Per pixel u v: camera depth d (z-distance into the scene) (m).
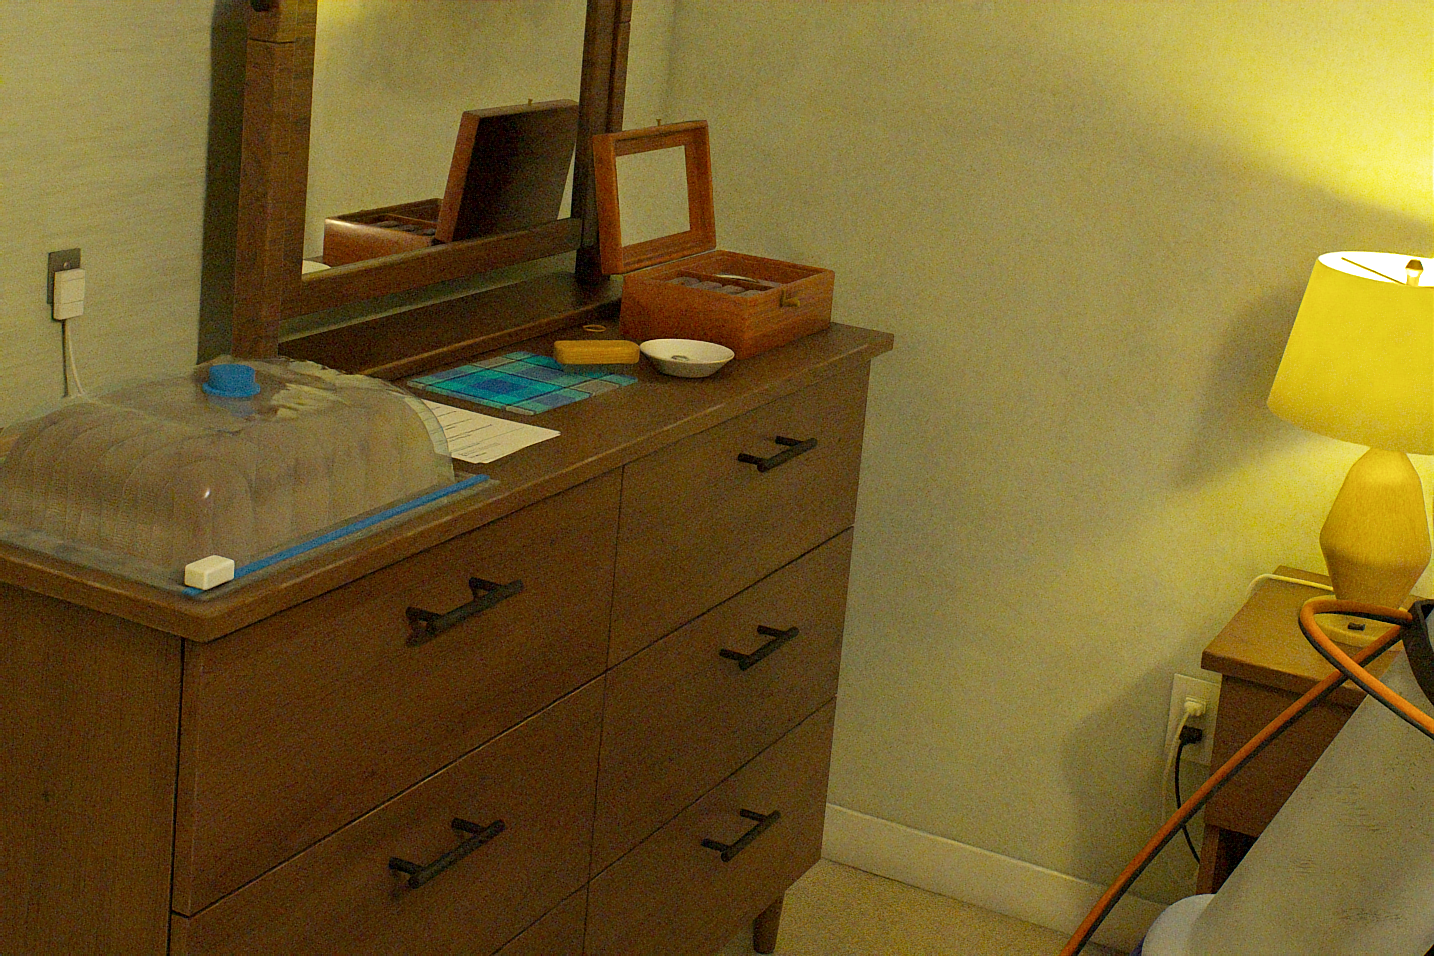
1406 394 2.359
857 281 3.014
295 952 1.776
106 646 1.647
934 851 3.044
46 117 2.021
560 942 2.201
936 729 3.033
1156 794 2.897
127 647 1.638
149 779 1.642
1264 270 2.757
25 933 1.719
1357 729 1.271
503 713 2.025
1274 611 2.564
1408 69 2.652
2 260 1.999
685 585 2.338
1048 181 2.874
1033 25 2.860
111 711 1.652
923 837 3.049
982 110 2.904
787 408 2.512
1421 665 1.224
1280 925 1.301
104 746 1.659
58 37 2.020
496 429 2.125
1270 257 2.752
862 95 2.980
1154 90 2.796
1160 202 2.809
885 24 2.954
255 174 2.145
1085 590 2.912
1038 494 2.927
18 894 1.718
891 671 3.054
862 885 3.054
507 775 2.049
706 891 2.515
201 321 2.267
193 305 2.251
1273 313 2.758
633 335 2.572
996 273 2.920
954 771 3.027
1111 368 2.862
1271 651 2.427
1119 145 2.825
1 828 1.718
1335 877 1.270
